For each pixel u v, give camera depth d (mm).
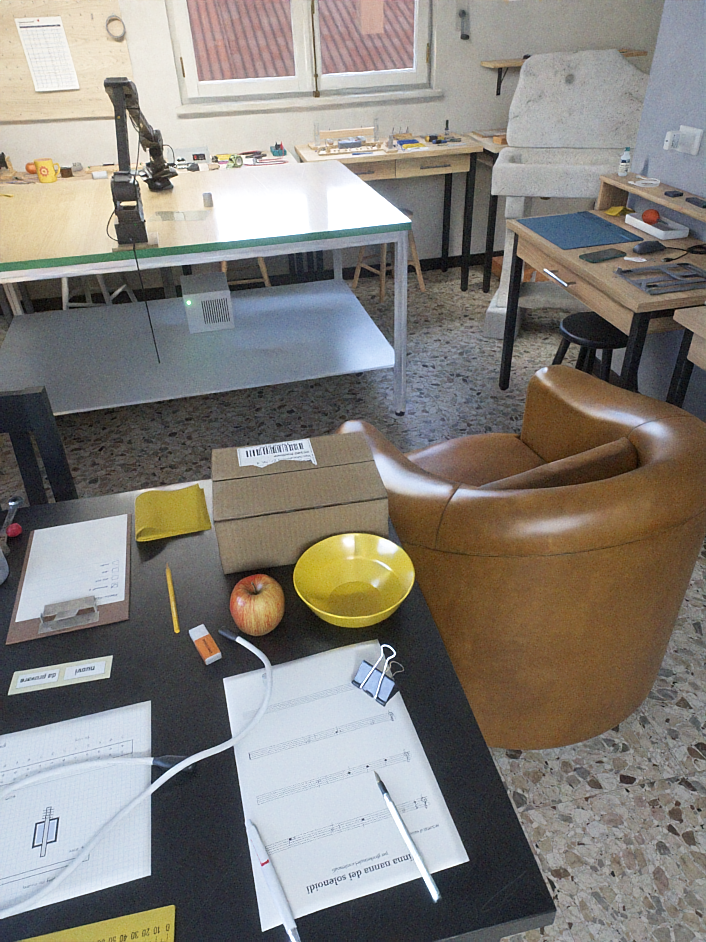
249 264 4187
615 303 2093
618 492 1228
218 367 2850
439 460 1917
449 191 4123
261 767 773
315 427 2870
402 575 968
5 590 1026
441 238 4357
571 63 3025
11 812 745
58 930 651
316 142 3712
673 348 2609
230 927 645
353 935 636
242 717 828
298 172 3200
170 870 689
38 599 1003
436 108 3927
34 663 910
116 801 749
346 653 899
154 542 1104
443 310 3879
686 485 1266
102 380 2786
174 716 834
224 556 1014
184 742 804
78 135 3629
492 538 1252
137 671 892
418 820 719
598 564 1256
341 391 3125
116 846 710
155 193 2941
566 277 2358
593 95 3055
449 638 1436
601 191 2690
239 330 3164
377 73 3791
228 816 730
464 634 1409
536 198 4347
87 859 701
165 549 1089
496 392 3063
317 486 1028
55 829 727
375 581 997
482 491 1304
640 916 1333
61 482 1314
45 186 3108
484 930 637
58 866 697
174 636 938
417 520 1331
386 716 820
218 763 780
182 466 2662
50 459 1289
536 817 1490
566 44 3893
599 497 1224
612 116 3071
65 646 932
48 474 1302
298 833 710
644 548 1264
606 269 2171
